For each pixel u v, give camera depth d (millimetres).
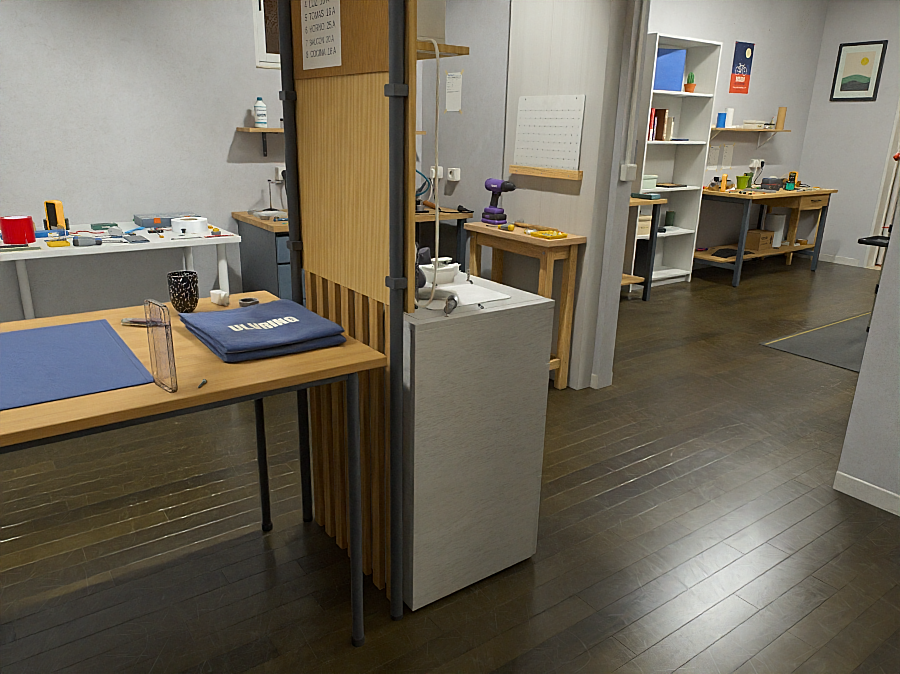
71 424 1102
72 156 3147
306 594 1841
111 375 1282
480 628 1732
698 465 2606
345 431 1880
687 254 5761
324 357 1423
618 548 2077
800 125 6752
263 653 1634
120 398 1190
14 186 3045
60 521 2146
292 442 2713
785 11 6108
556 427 2907
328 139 1680
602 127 2951
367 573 1923
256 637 1684
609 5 2802
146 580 1882
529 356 1777
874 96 6265
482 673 1590
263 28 3547
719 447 2759
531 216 3387
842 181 6631
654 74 4865
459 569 1835
